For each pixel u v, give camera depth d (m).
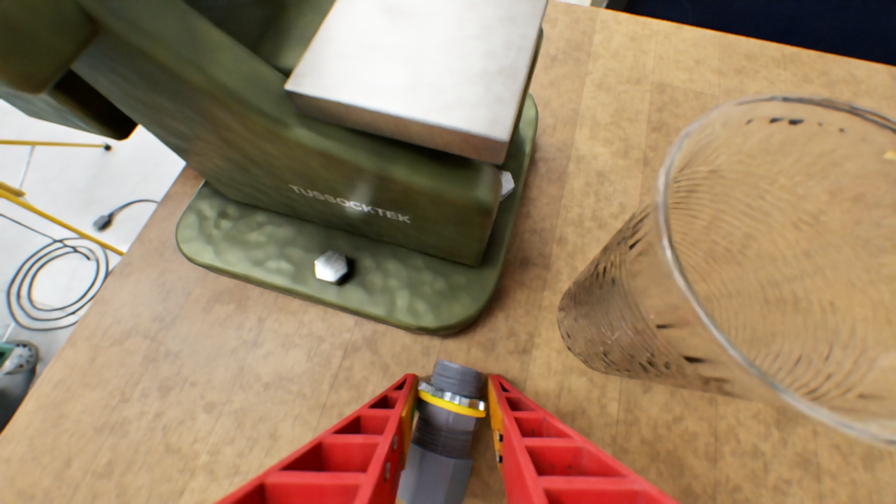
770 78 0.205
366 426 0.098
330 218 0.136
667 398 0.141
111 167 1.231
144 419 0.137
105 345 0.147
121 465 0.131
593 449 0.079
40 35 0.062
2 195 0.888
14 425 0.135
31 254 1.103
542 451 0.081
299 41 0.093
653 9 0.328
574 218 0.170
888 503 0.129
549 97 0.198
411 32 0.089
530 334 0.150
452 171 0.094
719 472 0.132
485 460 0.133
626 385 0.143
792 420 0.139
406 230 0.124
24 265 1.097
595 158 0.183
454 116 0.079
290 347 0.147
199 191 0.156
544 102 0.197
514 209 0.155
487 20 0.091
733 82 0.204
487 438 0.135
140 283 0.156
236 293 0.155
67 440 0.134
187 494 0.128
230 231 0.149
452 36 0.088
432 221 0.110
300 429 0.136
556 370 0.145
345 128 0.091
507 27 0.090
